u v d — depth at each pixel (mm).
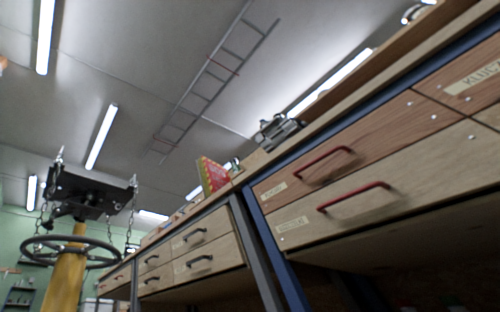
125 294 2056
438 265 679
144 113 2693
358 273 774
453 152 412
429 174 431
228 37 1923
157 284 1253
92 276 4415
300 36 1983
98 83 2385
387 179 486
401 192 459
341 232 536
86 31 1981
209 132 2922
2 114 2743
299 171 644
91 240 562
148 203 4491
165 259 1260
